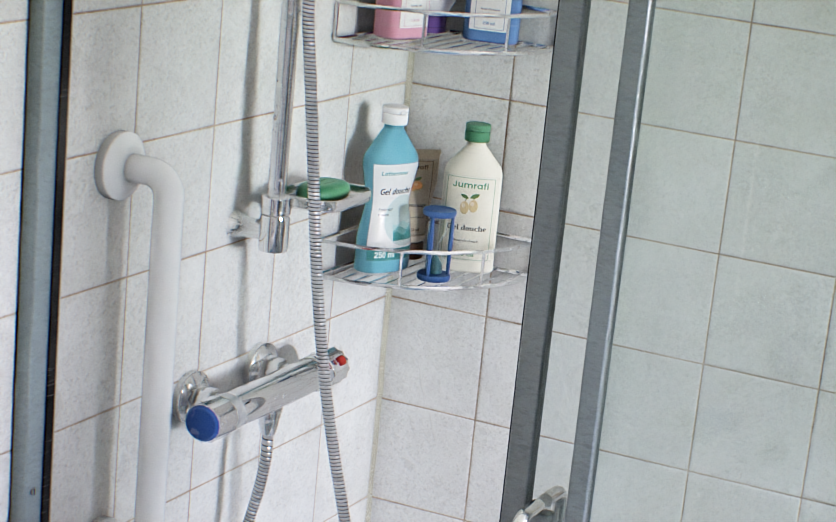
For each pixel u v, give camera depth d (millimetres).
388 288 2815
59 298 2096
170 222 2146
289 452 2663
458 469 2840
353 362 2773
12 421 2104
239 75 2353
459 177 2654
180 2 2213
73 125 2088
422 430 2848
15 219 2035
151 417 2208
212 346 2430
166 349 2188
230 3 2303
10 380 2086
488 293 2761
